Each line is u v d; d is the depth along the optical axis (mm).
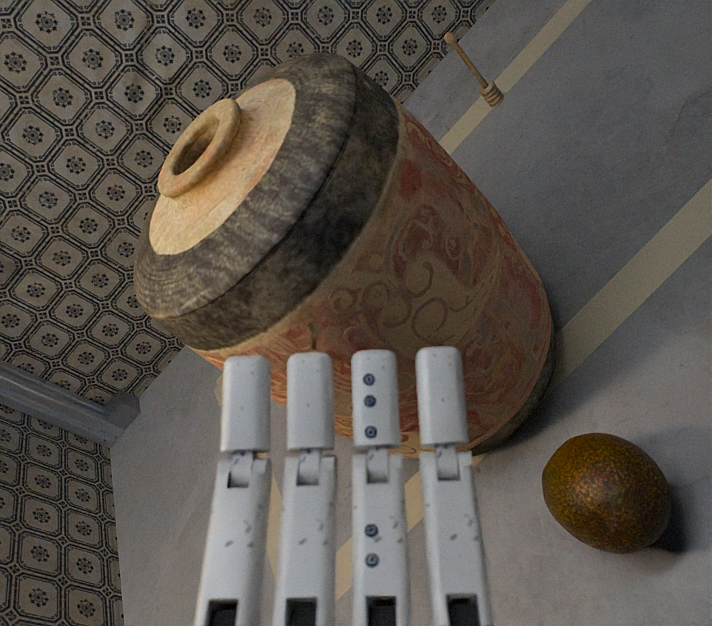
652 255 506
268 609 590
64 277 841
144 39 731
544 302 482
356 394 186
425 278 372
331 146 331
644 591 392
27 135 737
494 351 427
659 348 464
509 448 506
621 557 410
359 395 185
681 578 382
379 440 181
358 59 837
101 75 734
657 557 396
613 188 567
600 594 408
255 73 798
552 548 443
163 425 889
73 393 932
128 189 813
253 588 159
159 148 802
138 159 799
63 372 913
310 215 326
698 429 418
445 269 380
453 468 178
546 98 690
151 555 755
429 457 180
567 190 603
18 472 785
